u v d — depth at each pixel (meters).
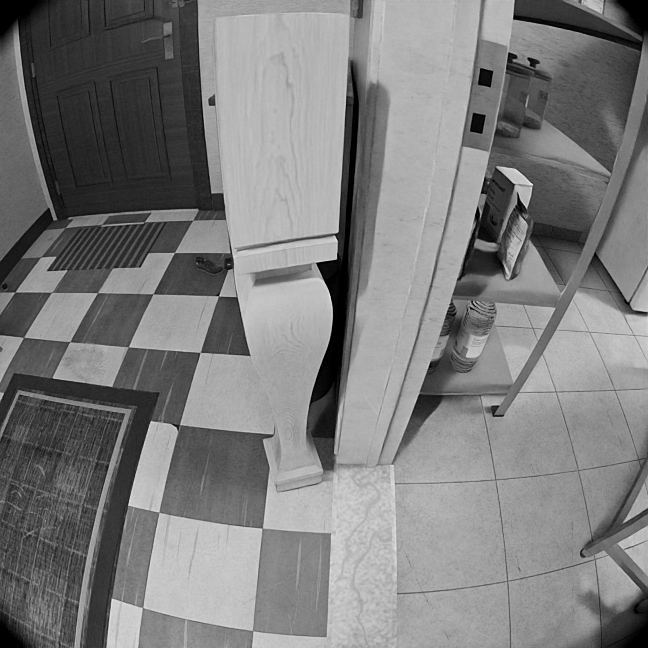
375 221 0.553
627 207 1.575
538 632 0.708
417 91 0.410
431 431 1.191
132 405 1.202
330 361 1.175
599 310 1.631
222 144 0.357
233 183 0.392
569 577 0.813
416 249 0.583
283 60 0.310
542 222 2.015
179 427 1.169
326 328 0.595
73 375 1.271
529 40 1.274
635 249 1.544
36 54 1.259
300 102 0.348
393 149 0.471
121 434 1.122
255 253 0.465
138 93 1.556
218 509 0.992
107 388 1.240
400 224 0.554
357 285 0.665
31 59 1.269
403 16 0.339
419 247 0.567
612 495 0.983
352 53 1.453
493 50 0.354
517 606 0.779
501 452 1.132
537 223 2.015
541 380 1.332
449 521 0.982
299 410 0.784
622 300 1.704
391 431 0.965
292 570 0.884
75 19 1.168
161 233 1.920
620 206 1.638
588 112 1.477
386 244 0.580
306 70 0.323
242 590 0.834
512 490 1.038
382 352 0.753
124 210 2.072
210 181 1.957
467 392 1.137
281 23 0.280
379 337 0.724
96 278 1.663
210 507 0.994
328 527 0.974
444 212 0.521
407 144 0.464
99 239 1.891
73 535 0.862
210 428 1.173
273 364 0.628
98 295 1.580
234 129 0.349
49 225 2.047
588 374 1.352
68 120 1.606
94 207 2.044
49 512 0.894
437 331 0.706
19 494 0.909
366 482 1.067
